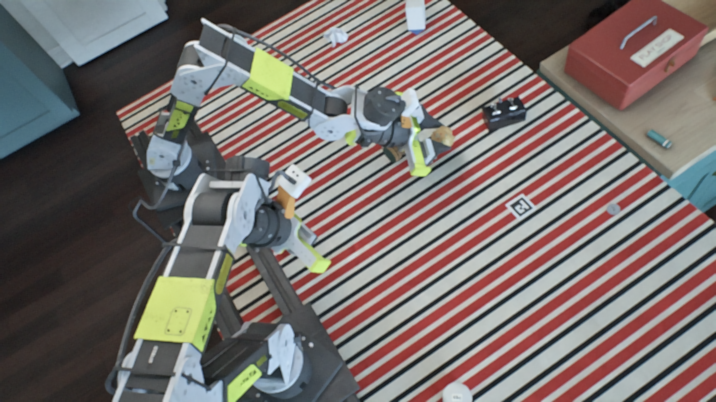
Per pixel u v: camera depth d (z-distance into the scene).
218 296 0.608
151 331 0.567
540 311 0.955
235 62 0.842
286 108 0.905
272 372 0.838
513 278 0.994
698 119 1.128
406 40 1.349
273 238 0.769
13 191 2.469
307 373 0.893
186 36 2.791
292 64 1.382
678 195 1.014
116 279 2.125
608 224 1.011
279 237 0.776
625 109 1.174
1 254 2.297
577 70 1.209
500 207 1.071
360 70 1.327
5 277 2.232
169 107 1.038
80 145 2.537
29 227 2.343
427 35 1.344
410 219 1.095
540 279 0.983
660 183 1.033
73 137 2.573
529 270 0.996
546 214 1.045
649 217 1.003
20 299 2.163
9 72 2.264
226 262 0.624
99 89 2.711
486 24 2.437
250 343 0.761
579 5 2.389
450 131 1.061
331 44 1.392
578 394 0.877
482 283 1.000
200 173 1.169
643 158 1.138
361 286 1.042
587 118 1.136
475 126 1.179
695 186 1.415
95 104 2.661
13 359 2.033
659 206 1.010
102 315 2.055
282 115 1.301
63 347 2.018
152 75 2.689
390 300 1.017
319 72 1.350
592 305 0.943
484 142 1.154
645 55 1.132
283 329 0.814
